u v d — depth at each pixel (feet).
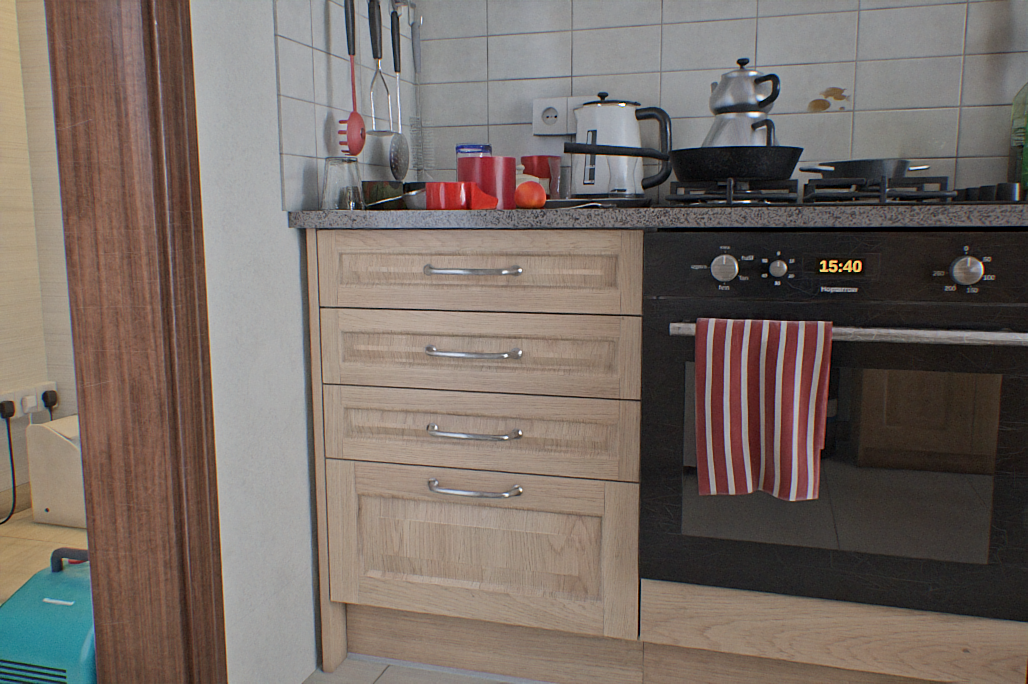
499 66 6.700
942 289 4.282
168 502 4.314
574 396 5.015
